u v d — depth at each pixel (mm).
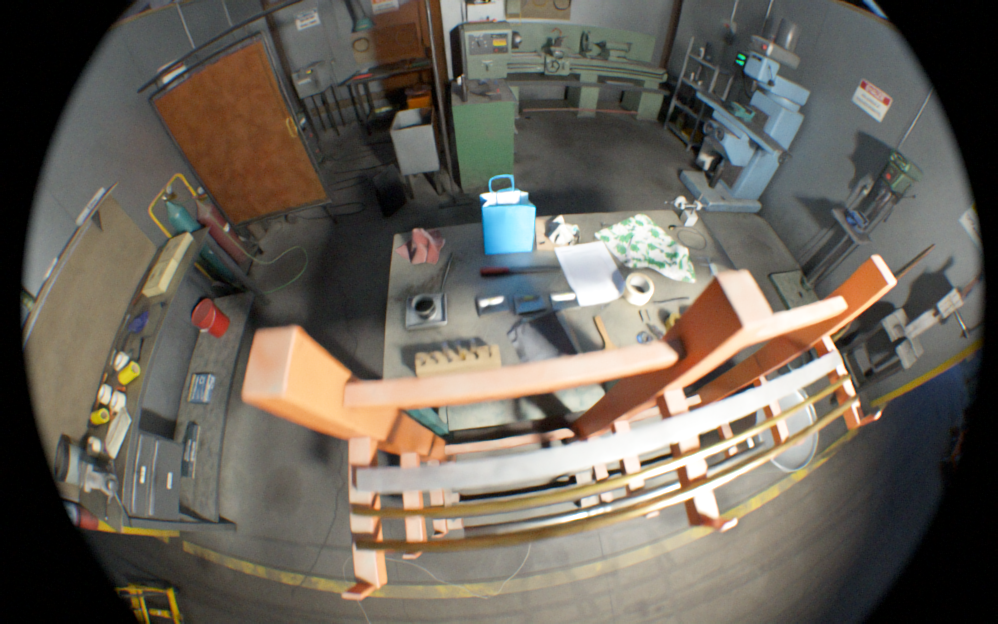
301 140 2645
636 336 952
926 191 760
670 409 587
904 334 970
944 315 595
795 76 1662
